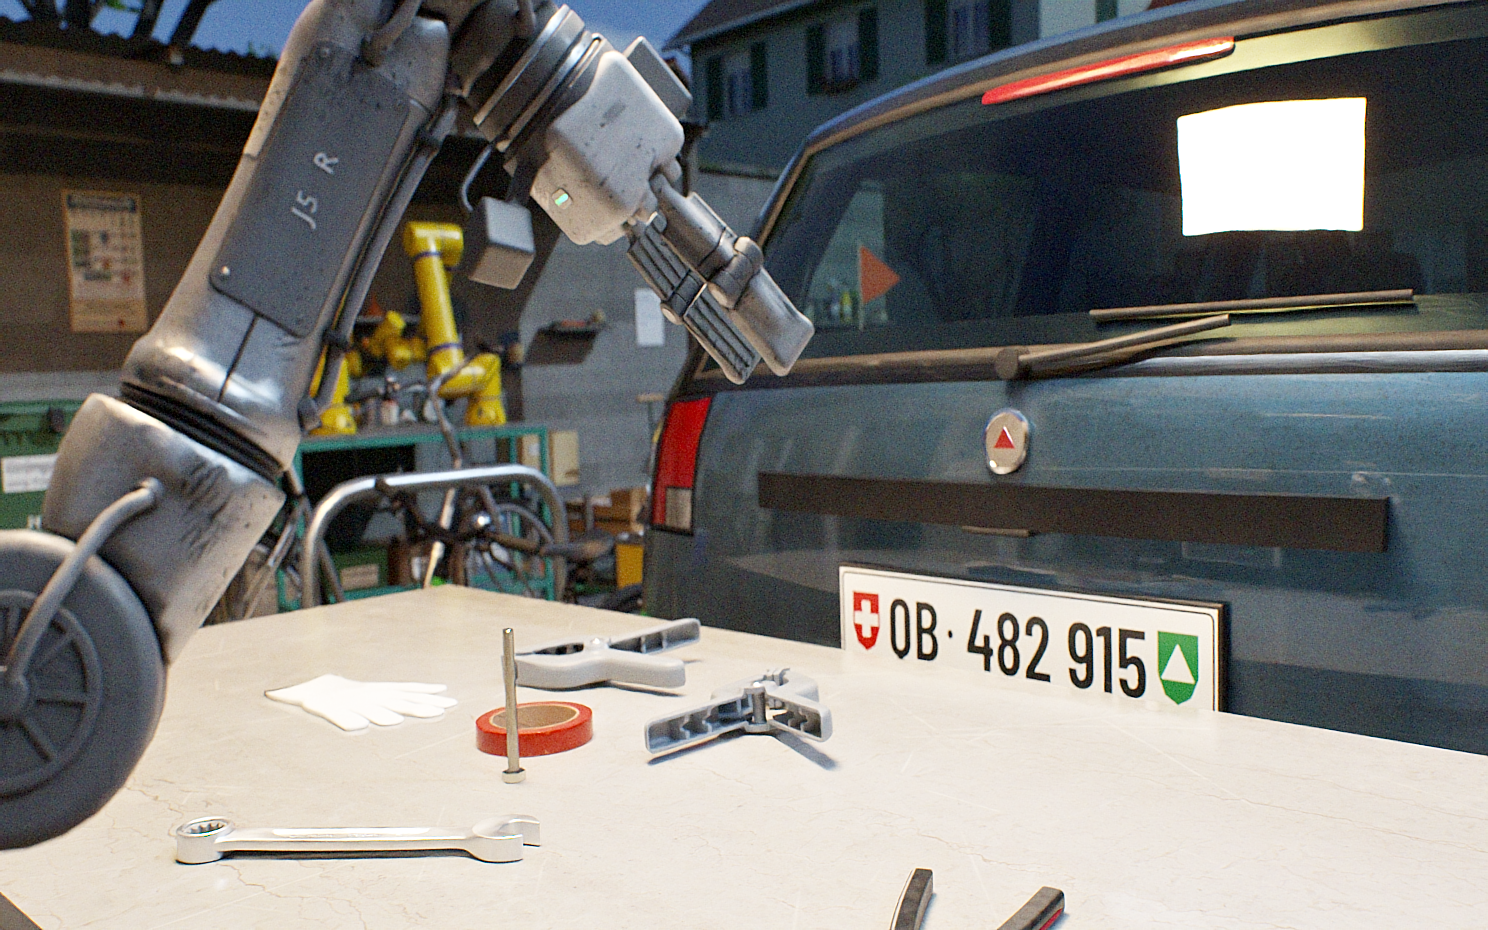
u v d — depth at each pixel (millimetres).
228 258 488
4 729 430
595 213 566
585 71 547
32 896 814
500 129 555
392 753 1098
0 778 429
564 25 550
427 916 759
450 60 574
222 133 6076
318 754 1104
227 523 479
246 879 828
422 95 526
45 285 5547
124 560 460
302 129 501
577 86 545
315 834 870
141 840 908
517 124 551
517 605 1797
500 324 7227
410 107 523
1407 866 775
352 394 4347
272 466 498
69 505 455
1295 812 872
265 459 491
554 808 941
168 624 470
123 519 453
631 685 1306
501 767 1046
